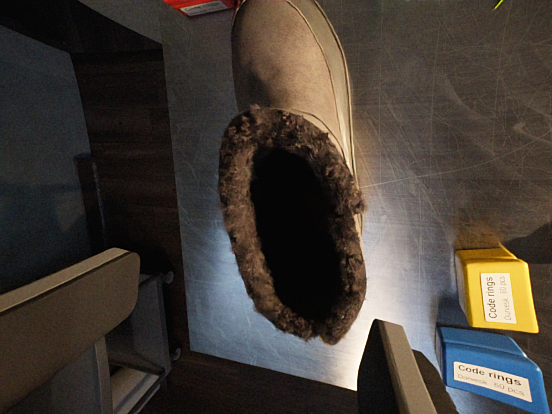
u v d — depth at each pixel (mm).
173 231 1485
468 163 284
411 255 320
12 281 1263
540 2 252
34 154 1288
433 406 55
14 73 1242
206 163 369
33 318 63
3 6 1444
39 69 1308
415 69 279
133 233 1568
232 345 428
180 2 297
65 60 1394
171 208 1455
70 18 1365
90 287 75
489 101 268
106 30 1327
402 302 336
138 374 1640
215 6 308
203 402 1714
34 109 1287
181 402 1771
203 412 1734
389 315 344
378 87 291
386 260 330
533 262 289
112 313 87
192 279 421
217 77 338
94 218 1555
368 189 317
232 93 337
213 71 338
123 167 1483
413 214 310
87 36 1362
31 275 1314
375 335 76
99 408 1195
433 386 65
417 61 277
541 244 284
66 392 1228
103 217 1594
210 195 379
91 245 1550
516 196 279
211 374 1642
